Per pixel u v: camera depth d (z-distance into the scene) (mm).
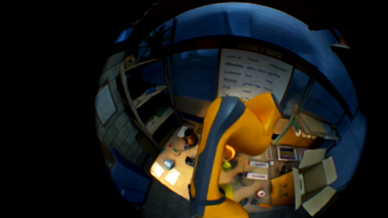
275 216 454
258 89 593
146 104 716
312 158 305
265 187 480
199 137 844
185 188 399
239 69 529
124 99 366
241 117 135
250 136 145
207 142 111
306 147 823
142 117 626
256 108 202
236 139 140
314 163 301
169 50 467
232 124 126
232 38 391
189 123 964
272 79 518
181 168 532
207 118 139
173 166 520
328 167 205
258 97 209
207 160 94
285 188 312
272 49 383
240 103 142
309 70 374
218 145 111
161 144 792
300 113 549
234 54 466
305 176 406
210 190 76
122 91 366
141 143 668
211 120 128
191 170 546
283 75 475
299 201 126
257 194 403
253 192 450
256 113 205
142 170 675
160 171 426
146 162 907
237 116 129
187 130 703
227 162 653
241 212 71
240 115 133
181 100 823
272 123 172
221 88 649
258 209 309
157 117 690
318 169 295
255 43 387
